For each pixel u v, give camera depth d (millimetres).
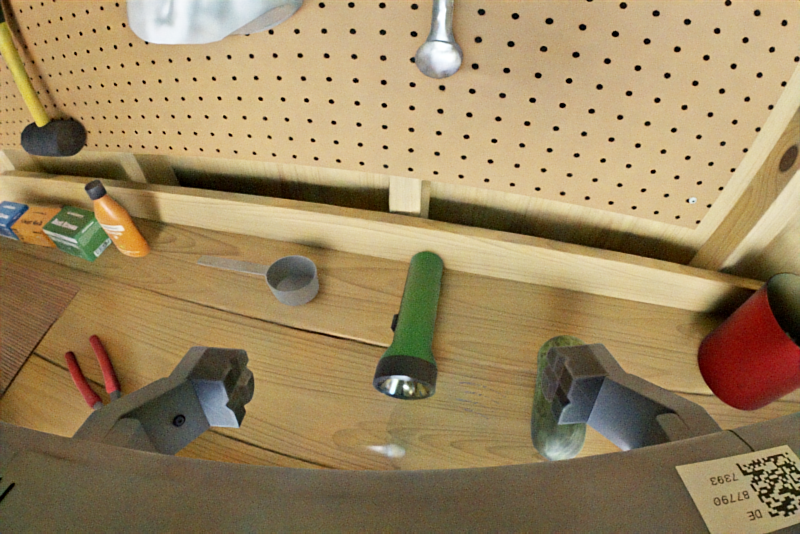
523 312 464
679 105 274
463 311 464
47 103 409
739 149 285
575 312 464
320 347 428
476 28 270
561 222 515
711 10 205
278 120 382
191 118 398
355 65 318
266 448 349
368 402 385
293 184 568
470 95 321
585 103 300
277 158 426
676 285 435
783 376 296
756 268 482
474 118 339
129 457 51
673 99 272
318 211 478
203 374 86
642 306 470
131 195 529
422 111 344
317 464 351
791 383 296
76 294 463
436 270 461
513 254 460
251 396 102
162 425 77
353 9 275
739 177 383
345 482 51
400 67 312
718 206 424
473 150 367
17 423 327
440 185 513
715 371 374
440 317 458
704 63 239
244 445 347
